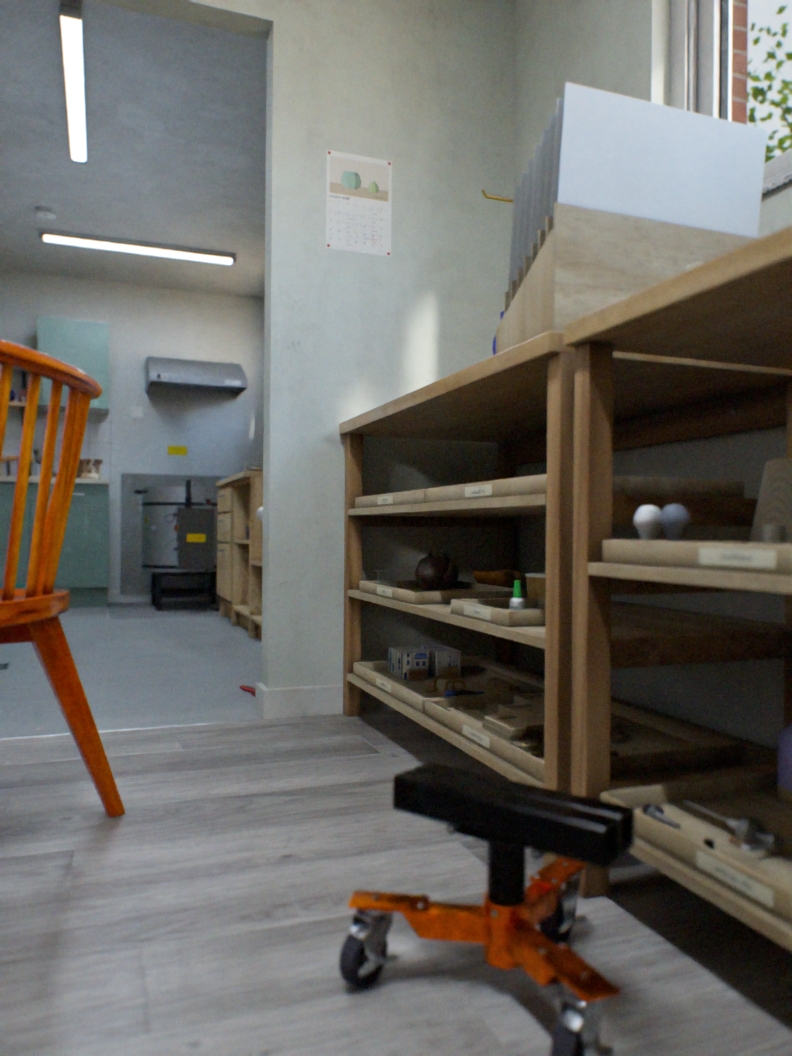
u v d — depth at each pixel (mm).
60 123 3652
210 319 6255
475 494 1597
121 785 1720
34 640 1435
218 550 4769
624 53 2071
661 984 978
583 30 2249
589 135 1304
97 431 5962
